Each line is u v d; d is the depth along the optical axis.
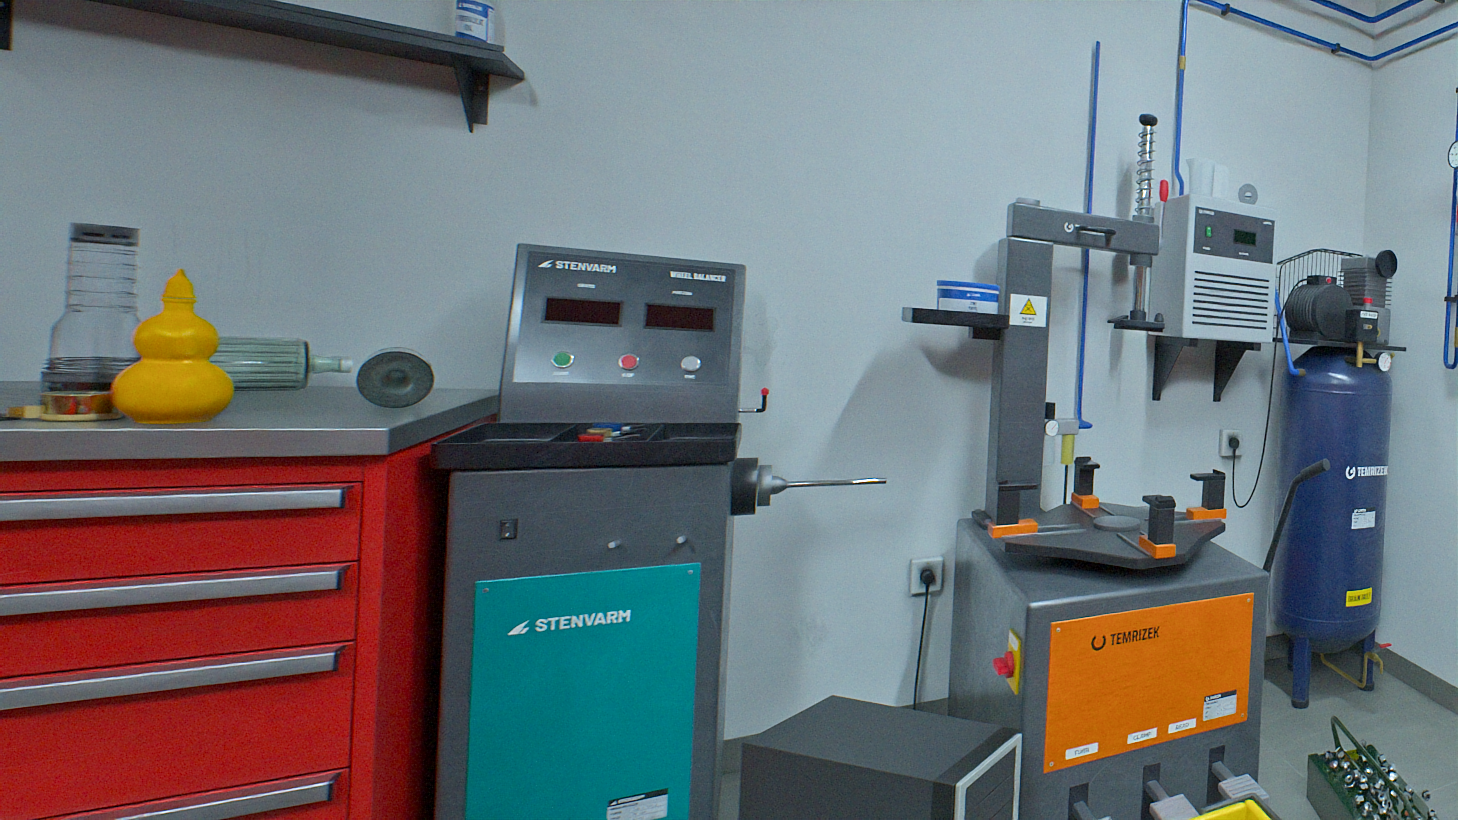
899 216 2.230
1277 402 3.011
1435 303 2.853
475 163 1.736
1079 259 2.538
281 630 1.193
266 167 1.567
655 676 1.544
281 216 1.581
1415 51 3.000
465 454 1.369
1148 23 2.644
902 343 2.247
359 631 1.239
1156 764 1.790
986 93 2.353
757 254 2.041
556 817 1.467
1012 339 2.201
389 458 1.258
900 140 2.224
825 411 2.143
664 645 1.550
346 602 1.230
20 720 1.064
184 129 1.508
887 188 2.209
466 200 1.731
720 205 1.992
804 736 1.385
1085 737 1.686
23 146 1.407
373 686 1.250
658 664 1.546
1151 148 2.475
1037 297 2.237
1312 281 2.722
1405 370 2.975
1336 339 2.707
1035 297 2.233
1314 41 3.005
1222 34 2.810
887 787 1.296
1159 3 2.665
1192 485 2.810
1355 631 2.651
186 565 1.139
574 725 1.477
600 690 1.497
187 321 1.144
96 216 1.454
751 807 1.349
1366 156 3.220
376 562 1.247
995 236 2.384
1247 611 1.915
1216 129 2.811
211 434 1.127
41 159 1.418
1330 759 2.095
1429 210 2.899
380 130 1.653
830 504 2.158
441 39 1.586
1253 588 1.928
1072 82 2.502
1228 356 2.786
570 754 1.475
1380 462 2.698
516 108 1.771
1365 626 2.677
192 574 1.143
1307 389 2.638
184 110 1.507
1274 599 2.729
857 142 2.162
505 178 1.765
